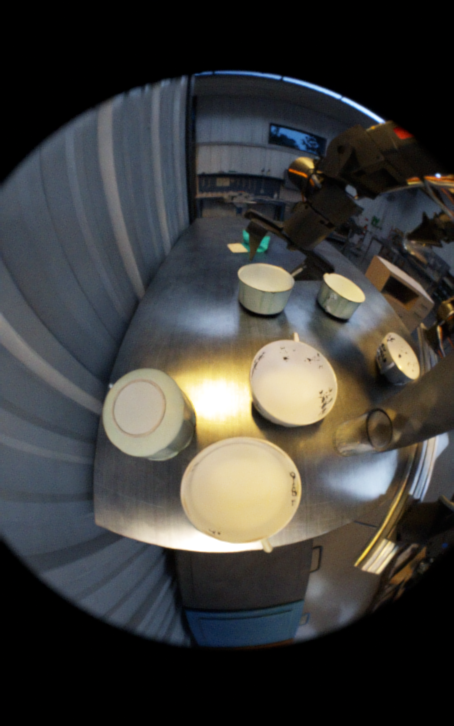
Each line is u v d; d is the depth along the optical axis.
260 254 0.430
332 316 0.293
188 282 0.333
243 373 0.220
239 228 0.607
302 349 0.191
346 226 1.816
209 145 1.681
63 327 0.138
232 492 0.138
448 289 1.589
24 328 0.070
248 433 0.179
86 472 0.146
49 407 0.112
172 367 0.221
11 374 0.062
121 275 0.259
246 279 0.294
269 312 0.270
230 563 0.217
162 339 0.247
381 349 0.208
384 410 0.137
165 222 0.386
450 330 0.157
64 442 0.119
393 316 0.327
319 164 0.084
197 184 2.745
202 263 0.385
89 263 0.164
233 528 0.102
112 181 0.115
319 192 0.112
